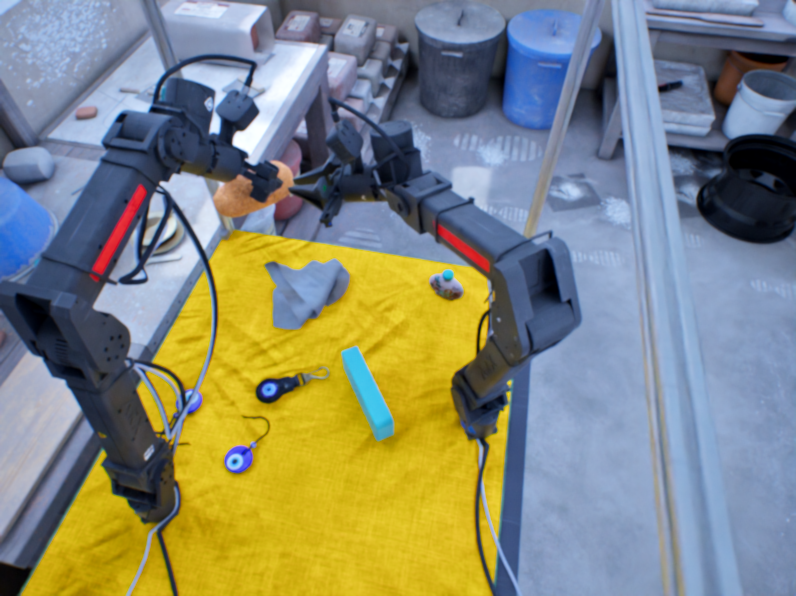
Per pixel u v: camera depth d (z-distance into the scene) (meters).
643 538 1.656
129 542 0.801
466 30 2.708
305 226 2.285
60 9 1.689
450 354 1.002
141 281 0.612
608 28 2.923
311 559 0.786
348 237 2.451
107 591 0.761
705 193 2.550
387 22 3.172
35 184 1.505
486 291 1.095
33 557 0.958
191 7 1.843
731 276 2.306
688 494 0.210
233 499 0.839
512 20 2.769
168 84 0.687
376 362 0.992
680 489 0.211
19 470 0.988
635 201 0.332
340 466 0.872
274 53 1.952
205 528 0.813
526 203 2.590
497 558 0.787
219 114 0.751
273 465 0.873
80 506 0.833
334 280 1.079
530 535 1.661
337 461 0.877
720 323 2.154
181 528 0.813
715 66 2.951
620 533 1.665
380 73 2.876
